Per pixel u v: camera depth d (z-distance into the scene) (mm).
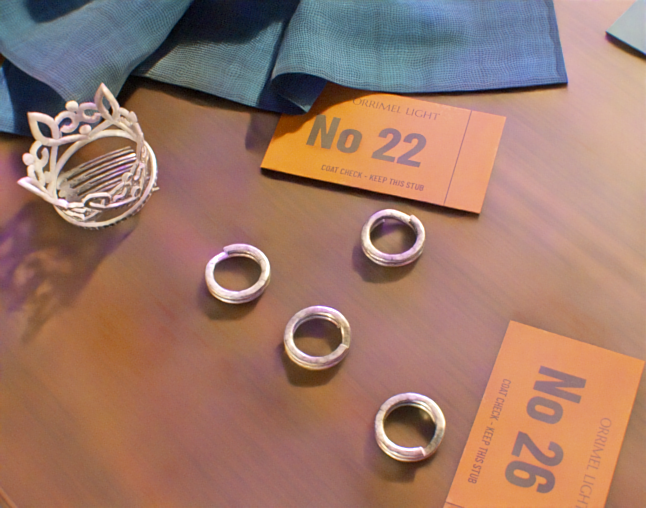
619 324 462
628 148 508
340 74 524
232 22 544
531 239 484
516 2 551
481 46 539
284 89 518
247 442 441
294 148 511
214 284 472
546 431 437
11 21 556
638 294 469
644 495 424
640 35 539
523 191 497
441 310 468
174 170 510
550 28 543
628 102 521
